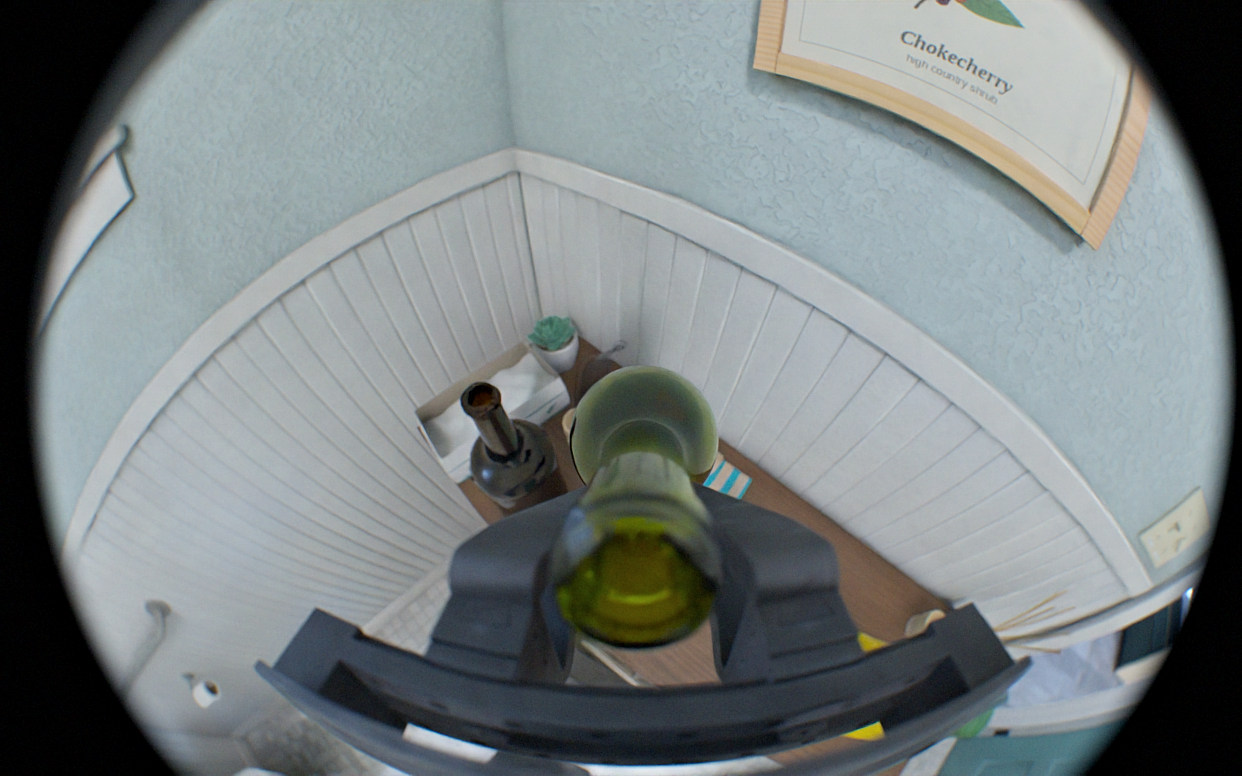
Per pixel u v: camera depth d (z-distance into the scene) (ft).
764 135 0.860
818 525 1.560
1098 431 0.425
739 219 1.108
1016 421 0.668
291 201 0.924
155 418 0.620
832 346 1.135
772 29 0.568
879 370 1.041
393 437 2.089
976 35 0.259
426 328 1.901
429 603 3.309
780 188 0.938
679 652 1.208
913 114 0.493
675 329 1.693
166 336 0.613
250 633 1.340
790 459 1.638
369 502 2.151
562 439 1.835
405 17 0.778
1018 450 0.687
